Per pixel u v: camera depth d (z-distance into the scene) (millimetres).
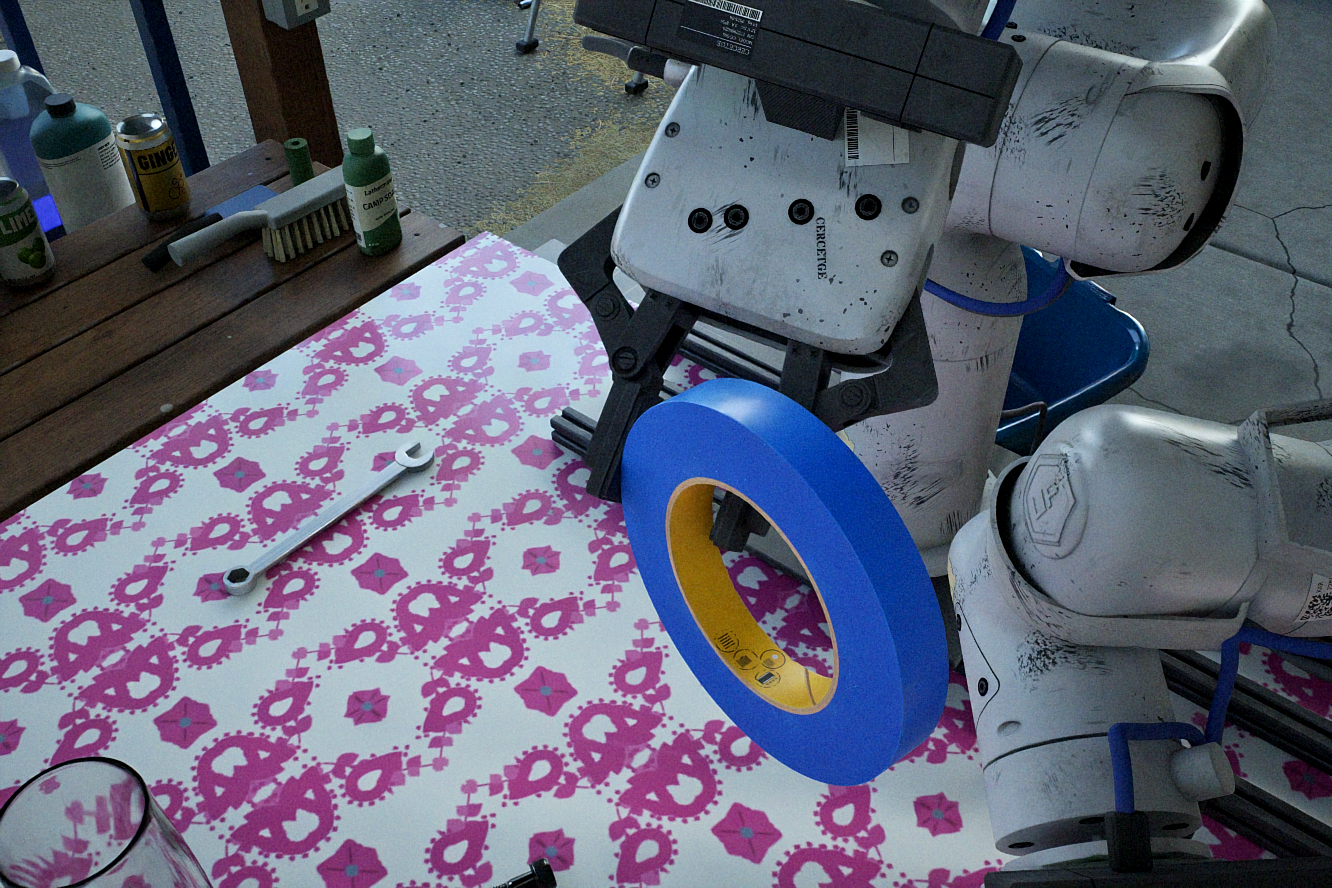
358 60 2944
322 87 1800
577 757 694
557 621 765
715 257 404
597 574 793
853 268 393
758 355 922
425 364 951
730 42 347
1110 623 445
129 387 1348
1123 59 564
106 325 1431
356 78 2880
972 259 636
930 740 699
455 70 2896
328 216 1556
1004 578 467
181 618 770
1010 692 474
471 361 953
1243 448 435
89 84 2863
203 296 1470
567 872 643
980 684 489
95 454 1273
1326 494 439
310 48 1755
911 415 687
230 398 924
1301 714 685
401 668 740
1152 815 445
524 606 774
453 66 2911
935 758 691
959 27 401
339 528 825
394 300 1012
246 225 1464
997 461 827
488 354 959
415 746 700
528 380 936
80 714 718
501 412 909
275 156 1709
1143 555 414
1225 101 559
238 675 738
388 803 674
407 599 779
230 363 1377
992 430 715
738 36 346
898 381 403
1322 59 2881
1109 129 543
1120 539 414
